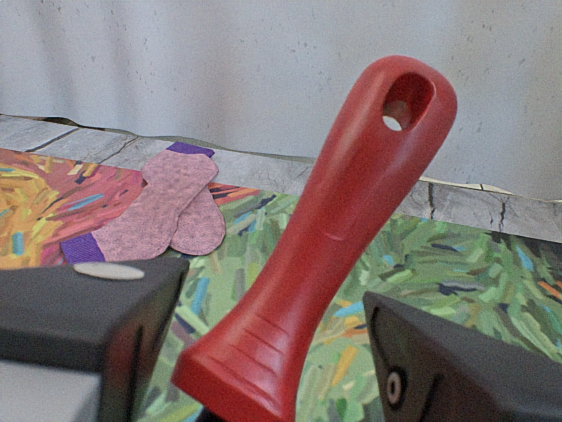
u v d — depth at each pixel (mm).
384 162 103
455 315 338
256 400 79
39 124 586
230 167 520
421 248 408
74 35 521
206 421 83
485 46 435
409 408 70
